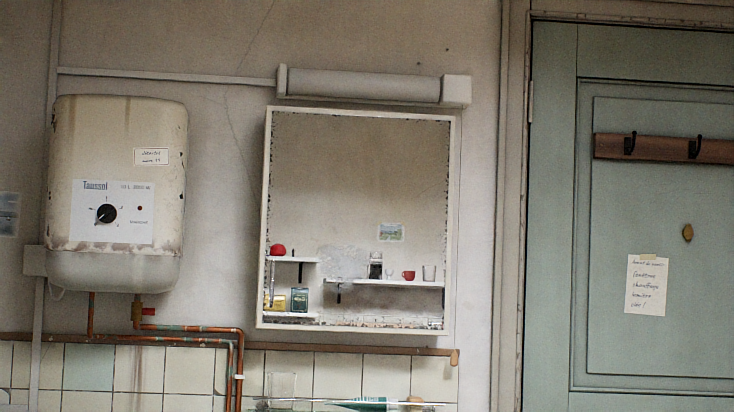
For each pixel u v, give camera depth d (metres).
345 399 3.010
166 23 3.044
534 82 3.126
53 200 2.734
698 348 3.120
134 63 3.028
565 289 3.092
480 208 3.087
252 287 3.014
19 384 2.933
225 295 3.006
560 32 3.144
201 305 2.998
